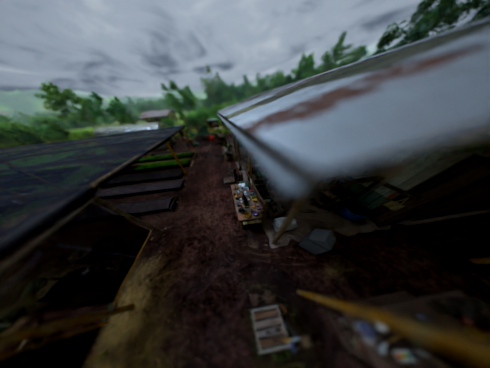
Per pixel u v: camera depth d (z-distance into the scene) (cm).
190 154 803.5
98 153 329.1
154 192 458.6
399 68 98.3
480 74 48.0
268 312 170.2
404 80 72.6
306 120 77.2
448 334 45.2
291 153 50.1
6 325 182.3
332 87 134.1
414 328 54.1
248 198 297.5
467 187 162.6
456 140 91.3
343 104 78.1
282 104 157.7
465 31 122.3
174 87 2084.1
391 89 69.5
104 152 332.6
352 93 90.6
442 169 178.3
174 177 548.4
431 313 121.9
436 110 41.8
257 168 454.7
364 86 93.7
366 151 36.7
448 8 867.8
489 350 37.3
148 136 510.7
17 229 104.6
